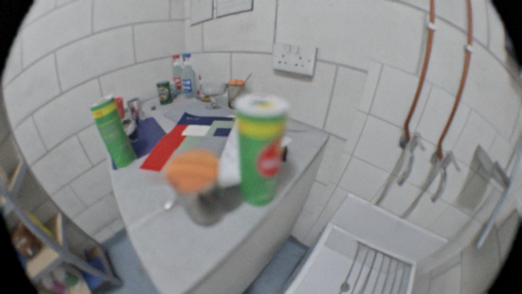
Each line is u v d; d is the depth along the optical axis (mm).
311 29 373
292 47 416
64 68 260
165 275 145
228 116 557
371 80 337
